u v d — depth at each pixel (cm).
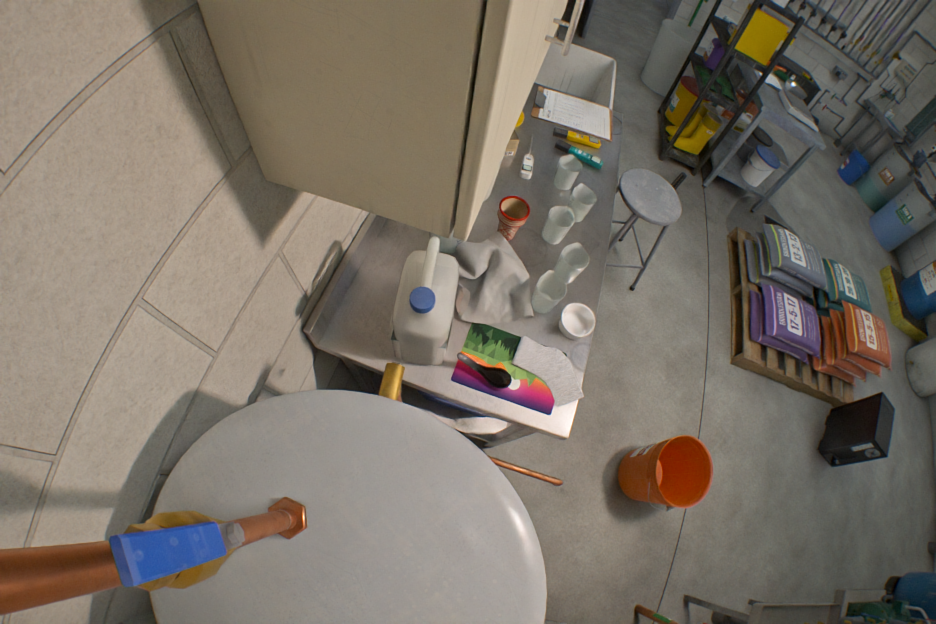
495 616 31.6
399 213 45.7
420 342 72.0
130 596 37.3
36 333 21.9
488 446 158.7
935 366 160.4
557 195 112.2
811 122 169.3
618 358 185.5
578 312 93.9
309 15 25.0
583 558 141.6
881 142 287.6
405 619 30.9
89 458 30.0
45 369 23.3
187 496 34.4
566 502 153.2
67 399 26.4
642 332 193.0
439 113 30.6
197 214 39.3
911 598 89.3
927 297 182.4
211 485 35.4
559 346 90.7
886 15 182.6
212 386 53.1
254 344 62.6
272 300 64.2
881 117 246.4
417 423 41.5
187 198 36.8
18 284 19.2
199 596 29.3
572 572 138.6
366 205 46.7
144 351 36.9
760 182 226.2
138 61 23.3
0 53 11.5
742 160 243.8
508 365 87.6
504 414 82.7
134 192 29.2
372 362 86.0
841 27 229.9
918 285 191.8
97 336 29.3
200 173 37.3
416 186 40.2
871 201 278.5
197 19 26.8
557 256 102.2
